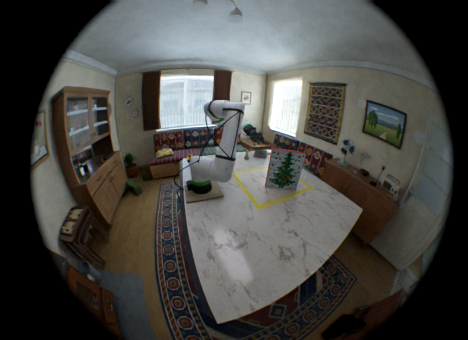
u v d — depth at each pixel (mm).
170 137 2415
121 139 1936
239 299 282
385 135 823
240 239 555
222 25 802
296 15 459
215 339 239
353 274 630
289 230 609
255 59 1943
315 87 1712
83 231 368
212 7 437
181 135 2533
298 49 1201
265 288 326
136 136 2125
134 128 2024
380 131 886
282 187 974
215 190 885
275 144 2877
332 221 640
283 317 444
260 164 1389
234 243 531
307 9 312
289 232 596
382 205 725
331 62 1181
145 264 742
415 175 358
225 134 701
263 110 3302
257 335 297
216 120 835
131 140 2091
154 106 1986
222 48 1482
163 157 2178
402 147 592
